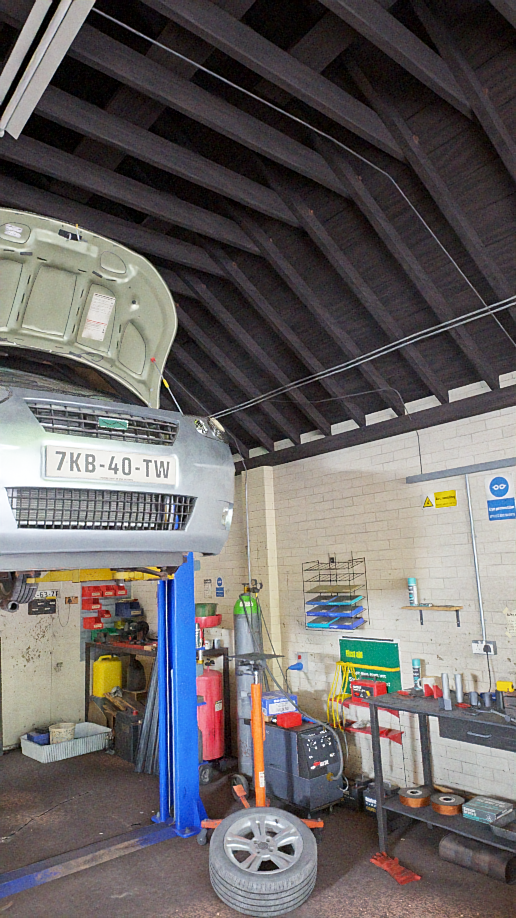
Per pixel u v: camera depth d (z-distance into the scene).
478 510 4.092
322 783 4.249
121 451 2.288
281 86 2.659
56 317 3.034
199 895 3.349
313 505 5.331
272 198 3.599
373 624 4.704
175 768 4.269
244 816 3.561
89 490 2.210
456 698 3.778
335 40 2.618
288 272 4.080
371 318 4.158
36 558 2.198
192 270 4.551
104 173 3.347
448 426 4.330
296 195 3.665
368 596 4.765
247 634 4.981
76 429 2.214
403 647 4.469
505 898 3.186
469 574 4.104
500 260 3.437
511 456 3.941
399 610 4.525
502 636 3.886
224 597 6.232
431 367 4.258
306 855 3.263
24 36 2.111
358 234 3.706
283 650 5.474
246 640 4.973
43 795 5.032
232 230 3.889
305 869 3.184
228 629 6.134
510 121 2.887
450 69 2.752
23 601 5.116
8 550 2.056
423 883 3.373
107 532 2.232
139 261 3.078
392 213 3.505
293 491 5.549
